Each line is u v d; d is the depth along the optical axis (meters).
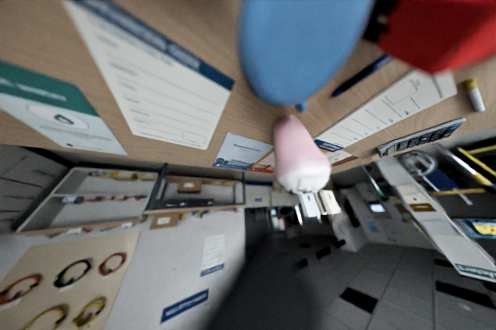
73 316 1.231
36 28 0.105
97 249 1.467
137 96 0.161
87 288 1.326
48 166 1.295
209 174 2.518
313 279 3.003
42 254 1.294
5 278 1.169
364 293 2.409
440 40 0.075
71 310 1.238
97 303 1.262
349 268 3.344
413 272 2.948
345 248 4.696
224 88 0.161
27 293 1.182
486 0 0.060
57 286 1.220
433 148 2.374
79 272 1.345
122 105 0.171
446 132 0.308
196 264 1.877
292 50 0.083
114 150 0.268
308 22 0.072
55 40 0.111
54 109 0.169
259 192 3.272
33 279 1.220
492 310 1.974
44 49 0.116
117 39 0.111
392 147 0.365
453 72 0.176
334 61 0.093
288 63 0.090
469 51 0.071
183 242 1.918
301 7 0.066
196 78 0.147
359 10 0.071
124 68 0.132
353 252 4.371
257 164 0.423
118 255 1.469
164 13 0.100
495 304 2.067
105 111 0.178
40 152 1.261
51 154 1.352
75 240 1.422
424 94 0.197
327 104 0.205
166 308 1.535
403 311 1.986
